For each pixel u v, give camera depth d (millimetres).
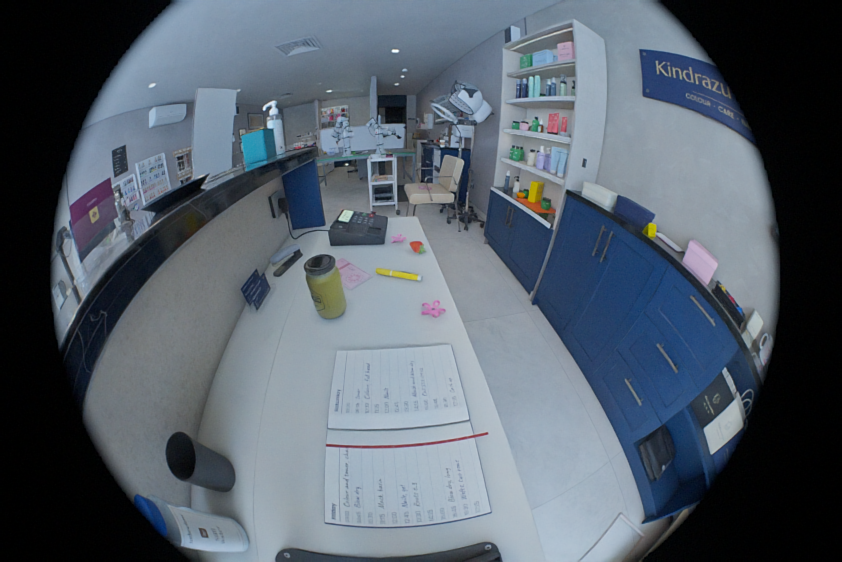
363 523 151
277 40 1260
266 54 1510
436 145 3191
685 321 403
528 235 1542
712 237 338
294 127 6337
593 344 955
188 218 160
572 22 457
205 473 109
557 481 579
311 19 1051
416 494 191
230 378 306
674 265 461
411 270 609
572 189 1112
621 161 845
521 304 1593
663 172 572
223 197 226
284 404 290
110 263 53
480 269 1970
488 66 1941
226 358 340
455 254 2175
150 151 1225
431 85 4460
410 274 567
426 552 120
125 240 90
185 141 1977
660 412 419
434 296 524
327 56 2227
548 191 1587
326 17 1090
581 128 882
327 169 5908
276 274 573
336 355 374
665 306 517
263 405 281
